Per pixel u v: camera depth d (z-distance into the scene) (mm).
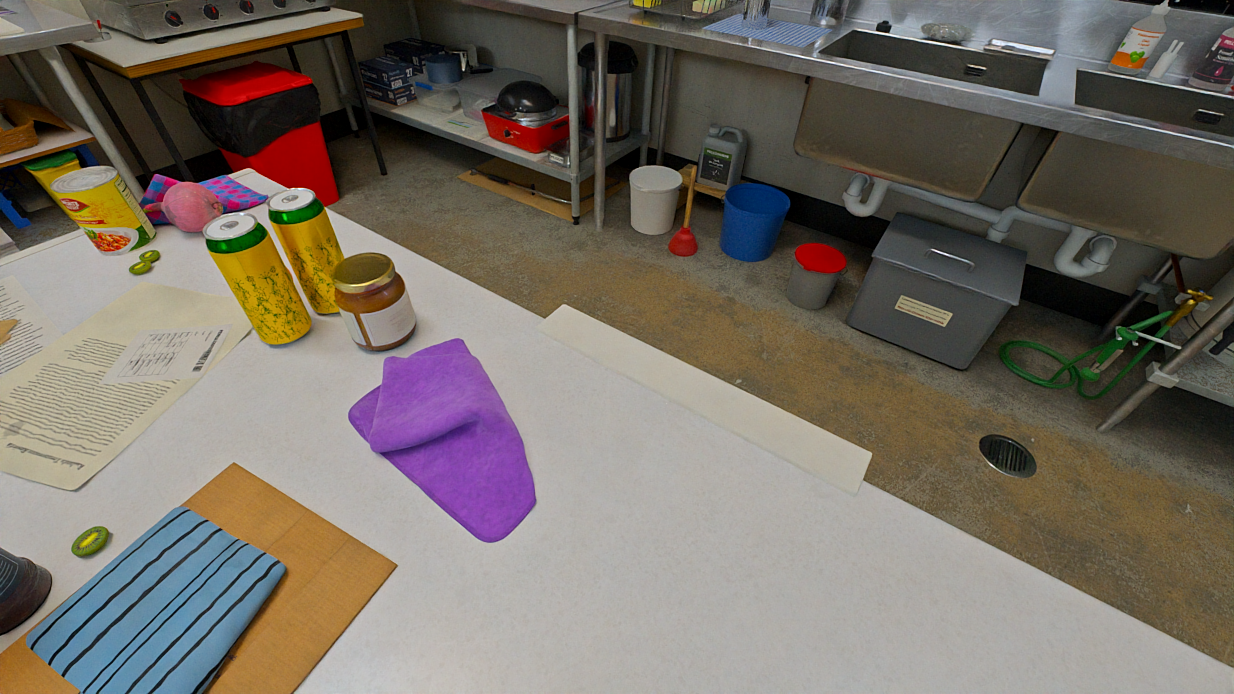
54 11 1731
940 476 1531
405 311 600
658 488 491
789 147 2385
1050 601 422
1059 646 398
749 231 2203
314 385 572
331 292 632
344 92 3002
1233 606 1271
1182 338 1580
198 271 718
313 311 662
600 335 636
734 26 1778
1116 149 1298
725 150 2353
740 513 474
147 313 650
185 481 482
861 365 1861
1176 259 1554
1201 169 1228
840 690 374
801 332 1982
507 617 404
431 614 404
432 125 2693
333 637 387
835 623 407
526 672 377
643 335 1947
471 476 487
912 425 1668
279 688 362
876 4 1866
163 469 490
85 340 612
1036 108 1278
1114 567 1340
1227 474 1557
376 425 504
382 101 2922
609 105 2463
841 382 1798
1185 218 1293
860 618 410
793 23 1839
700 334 1959
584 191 2746
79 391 556
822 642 397
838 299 2137
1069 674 384
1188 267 1804
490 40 3029
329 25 2201
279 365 592
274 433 524
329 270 615
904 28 1834
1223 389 1426
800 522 469
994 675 382
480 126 2680
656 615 408
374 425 505
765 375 1813
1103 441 1639
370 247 770
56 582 412
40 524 447
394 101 2866
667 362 605
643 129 2669
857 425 1663
